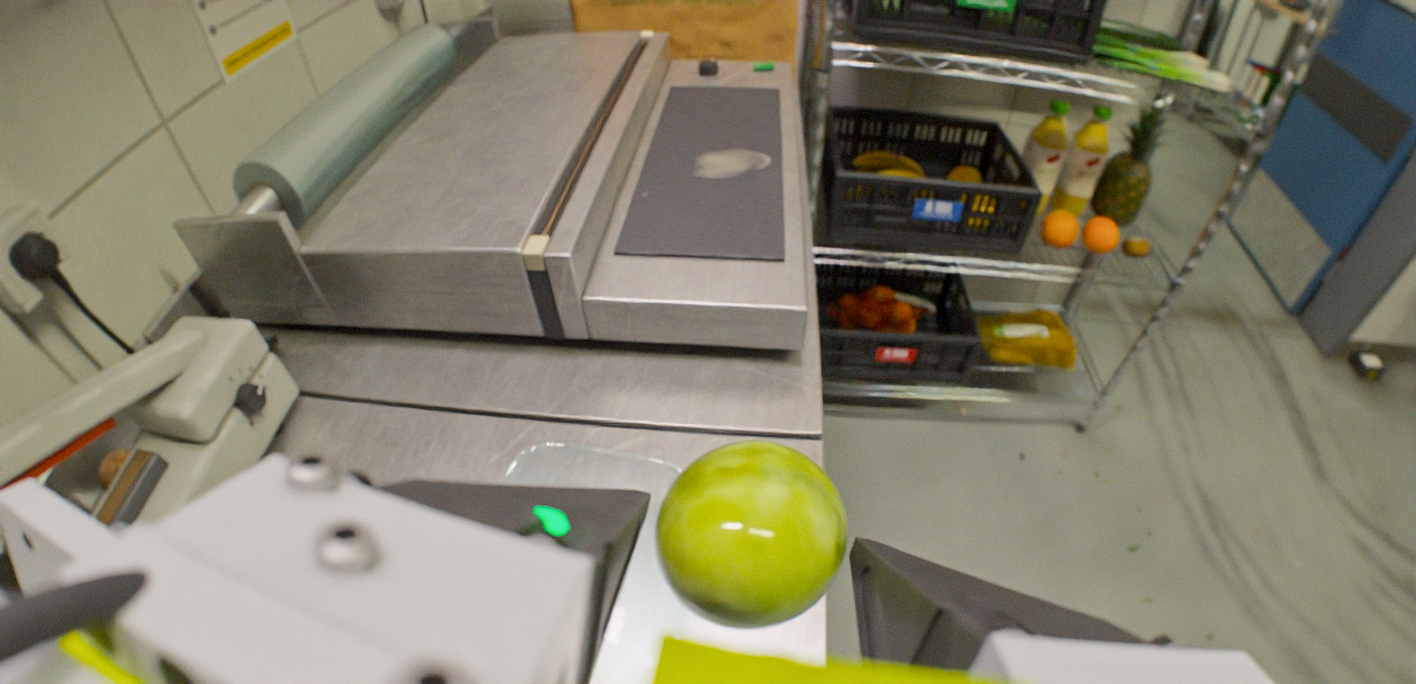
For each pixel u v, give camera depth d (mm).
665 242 490
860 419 1522
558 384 469
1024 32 782
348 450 426
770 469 107
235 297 494
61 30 325
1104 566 1181
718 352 487
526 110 594
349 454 423
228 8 511
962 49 826
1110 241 1049
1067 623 70
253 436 396
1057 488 1339
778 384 462
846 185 1036
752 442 121
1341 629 949
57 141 346
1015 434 1461
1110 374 1584
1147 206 2229
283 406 432
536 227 449
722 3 777
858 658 1102
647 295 452
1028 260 1495
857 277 1544
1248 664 52
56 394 367
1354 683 851
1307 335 1655
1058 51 785
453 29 774
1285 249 1746
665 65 766
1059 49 780
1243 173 838
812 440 426
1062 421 1479
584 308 459
